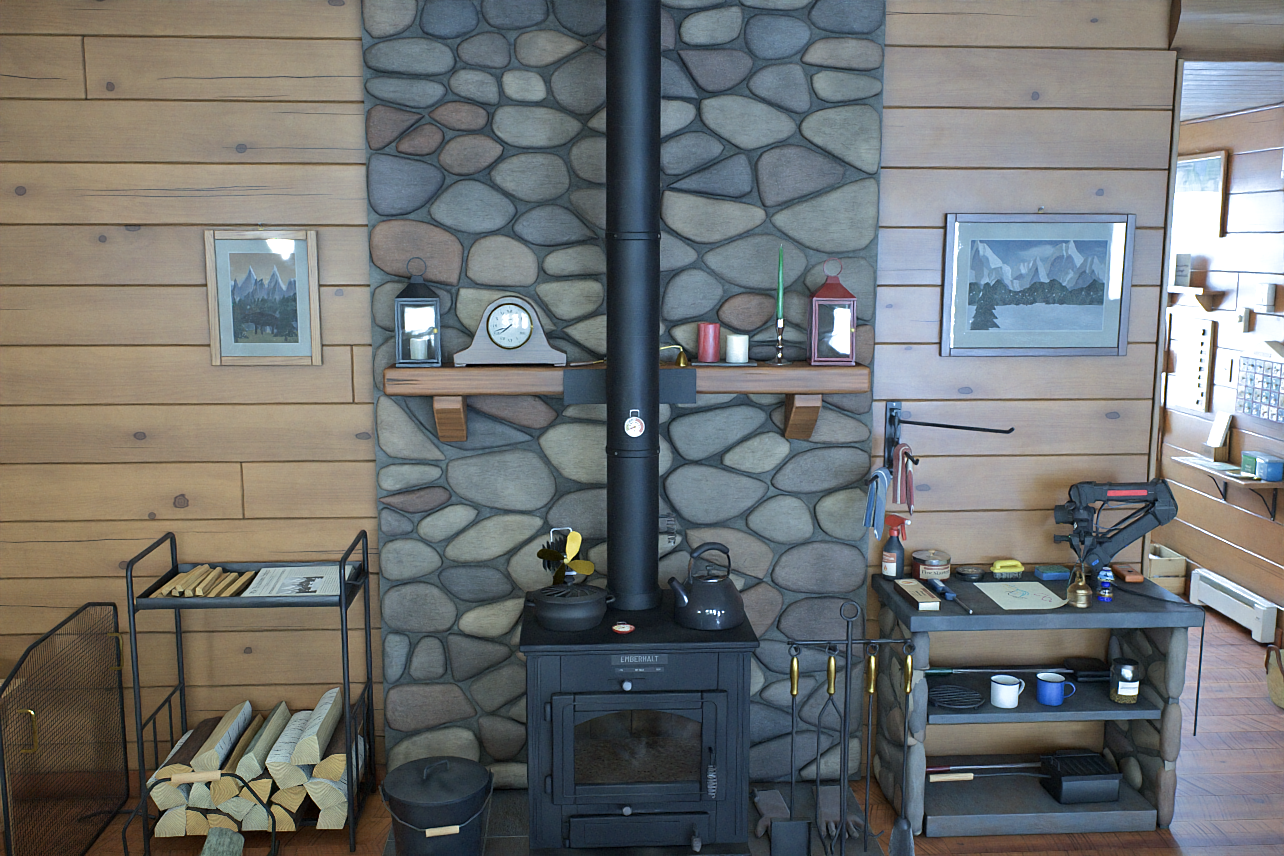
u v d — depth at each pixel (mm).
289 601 3412
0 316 3648
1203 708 4650
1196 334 6002
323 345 3725
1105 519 3968
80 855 3450
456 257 3650
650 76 3196
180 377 3710
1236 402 5579
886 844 3597
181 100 3588
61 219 3614
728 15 3583
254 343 3697
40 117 3565
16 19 3519
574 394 3546
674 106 3609
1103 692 3780
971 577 3845
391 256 3629
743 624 3275
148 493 3759
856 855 3522
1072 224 3792
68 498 3746
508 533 3790
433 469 3743
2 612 3788
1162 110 3770
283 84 3594
